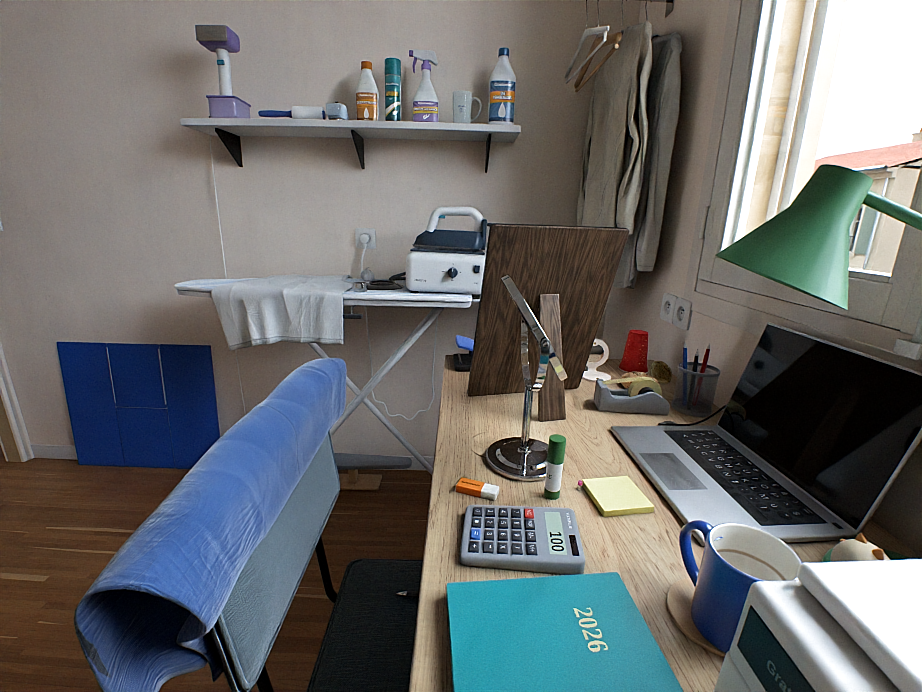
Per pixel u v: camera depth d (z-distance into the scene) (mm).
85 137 1548
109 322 1759
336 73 1503
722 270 963
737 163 924
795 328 754
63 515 1571
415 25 1462
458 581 464
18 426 1872
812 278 345
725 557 426
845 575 268
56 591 1244
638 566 490
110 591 339
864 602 247
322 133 1487
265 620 468
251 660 443
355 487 1809
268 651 488
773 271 354
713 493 612
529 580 446
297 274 1712
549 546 495
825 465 595
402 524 1613
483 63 1500
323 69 1498
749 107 891
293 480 556
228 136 1479
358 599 769
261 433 497
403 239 1677
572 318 899
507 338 890
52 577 1293
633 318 1489
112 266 1691
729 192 949
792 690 242
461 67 1503
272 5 1436
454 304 1317
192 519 361
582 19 1461
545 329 846
